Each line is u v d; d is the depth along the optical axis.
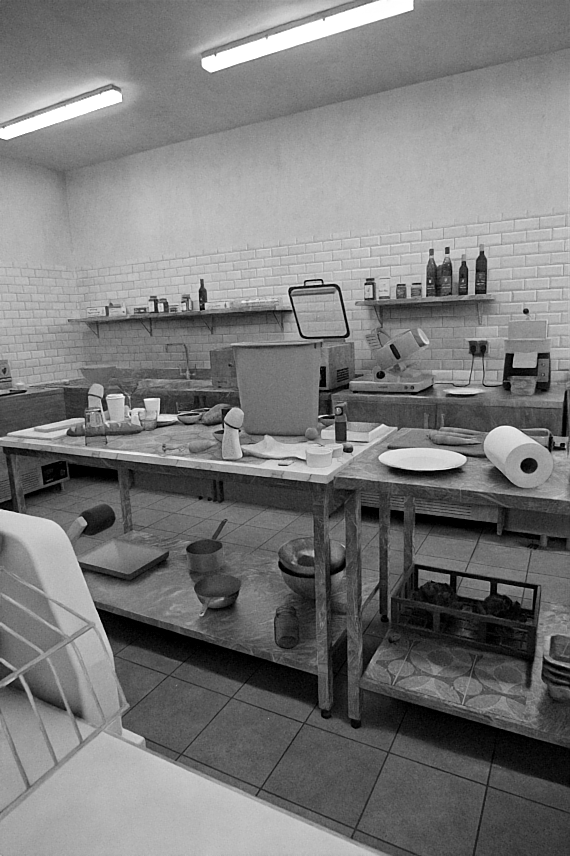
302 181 4.061
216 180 4.411
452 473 1.592
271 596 2.315
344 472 1.653
